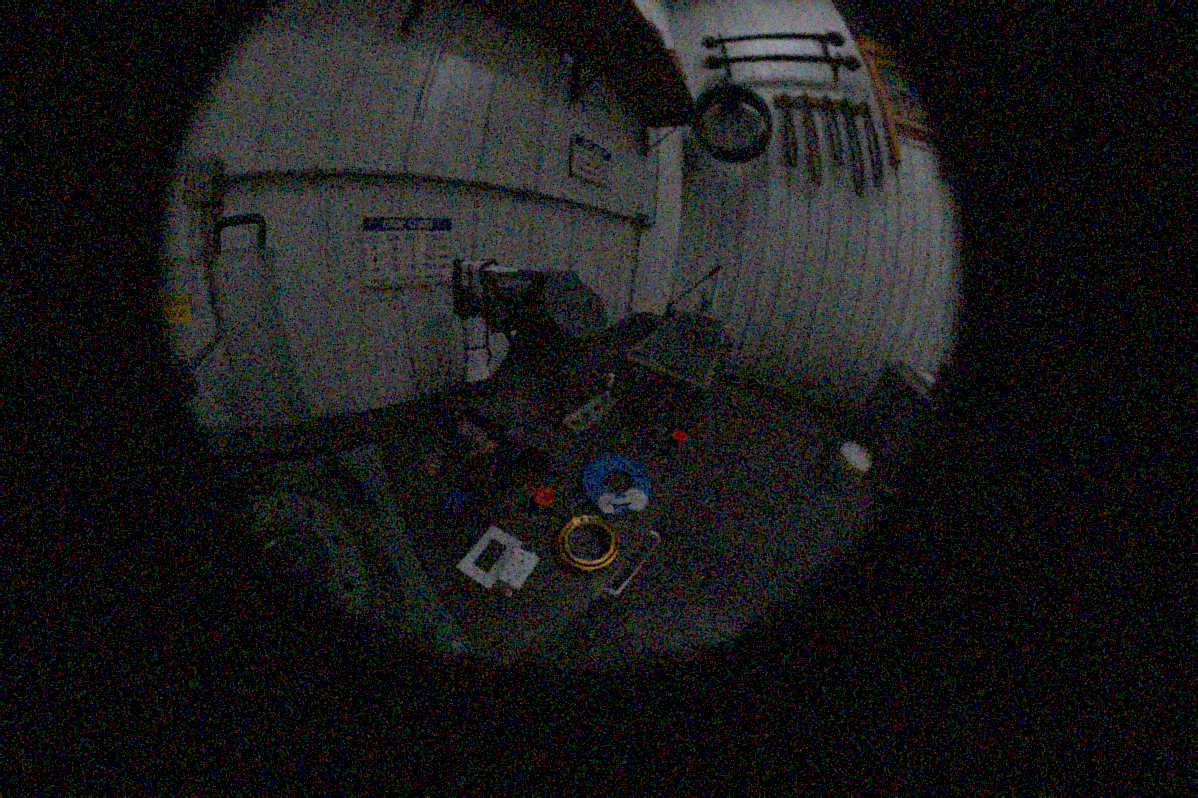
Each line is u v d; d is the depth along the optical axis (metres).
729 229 1.829
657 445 0.465
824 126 0.834
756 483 0.679
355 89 0.288
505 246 0.750
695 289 2.136
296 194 0.265
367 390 0.461
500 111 0.609
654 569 0.375
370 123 0.356
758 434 1.082
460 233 0.625
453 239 0.610
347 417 0.372
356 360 0.438
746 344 1.734
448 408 0.536
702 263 2.077
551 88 0.699
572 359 0.927
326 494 0.139
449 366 0.667
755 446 0.979
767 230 1.526
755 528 0.391
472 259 0.666
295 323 0.302
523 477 0.130
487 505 0.124
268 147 0.169
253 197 0.171
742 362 1.753
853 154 0.645
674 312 1.369
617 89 0.935
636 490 0.318
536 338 0.172
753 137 1.454
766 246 1.551
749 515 0.489
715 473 0.873
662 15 1.398
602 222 1.112
